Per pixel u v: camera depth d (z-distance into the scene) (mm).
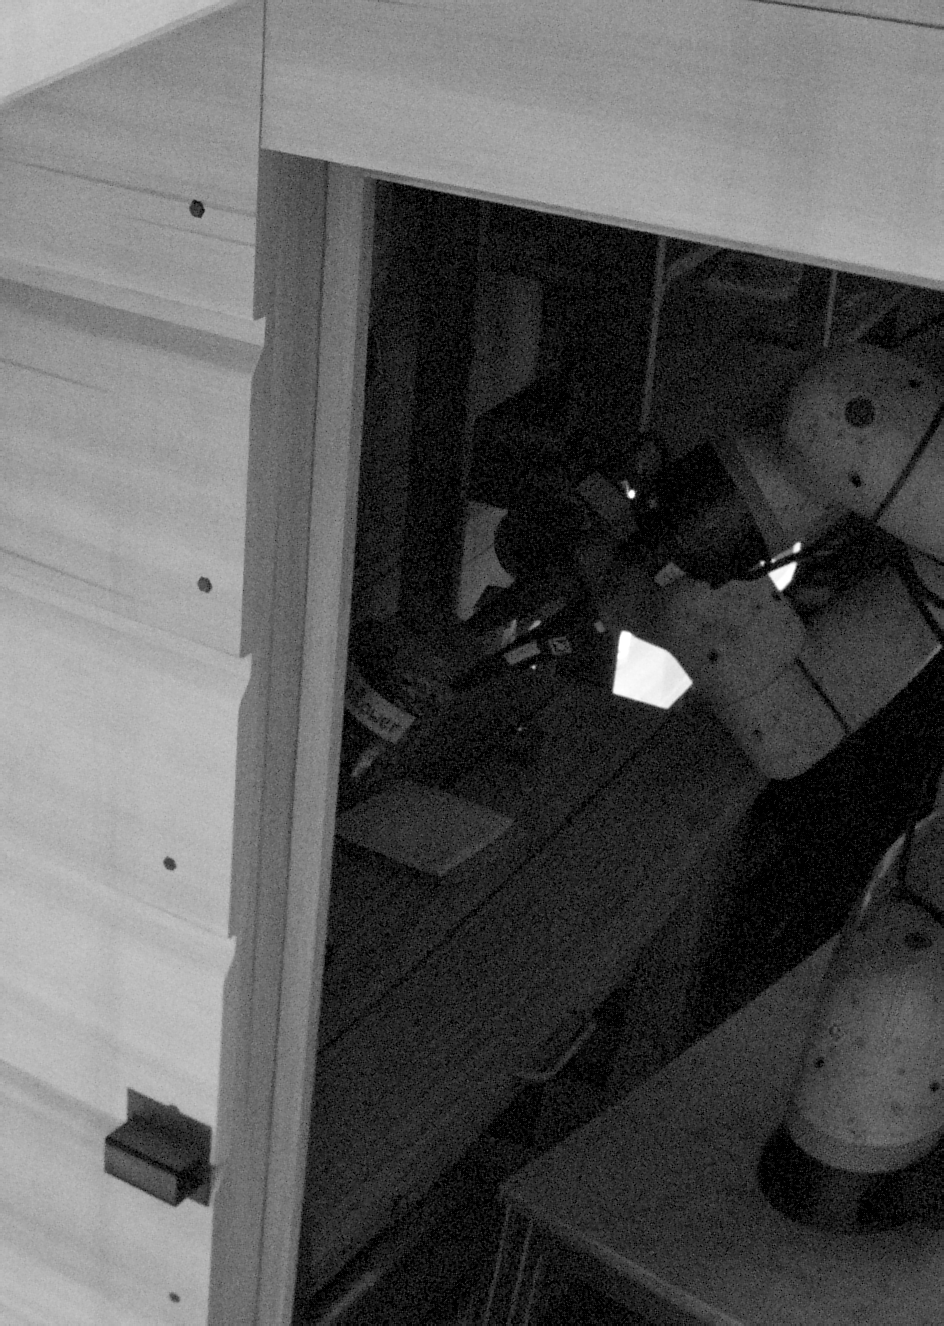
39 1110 762
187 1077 702
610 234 2051
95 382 663
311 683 679
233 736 656
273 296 626
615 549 1395
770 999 1606
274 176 615
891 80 483
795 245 507
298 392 649
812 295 2612
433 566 2259
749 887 3075
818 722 1507
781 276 2930
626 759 1916
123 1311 769
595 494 1368
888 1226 1280
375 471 2171
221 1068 692
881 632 1515
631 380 2065
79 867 715
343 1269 1963
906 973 1261
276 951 710
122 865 701
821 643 1529
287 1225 742
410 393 2316
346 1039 1470
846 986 1286
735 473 1349
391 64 573
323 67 587
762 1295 1225
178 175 626
